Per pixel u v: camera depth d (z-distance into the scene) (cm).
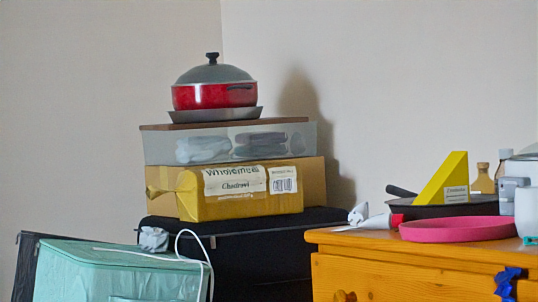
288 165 375.3
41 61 428.2
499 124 330.8
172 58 446.8
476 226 285.4
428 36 353.6
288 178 371.8
